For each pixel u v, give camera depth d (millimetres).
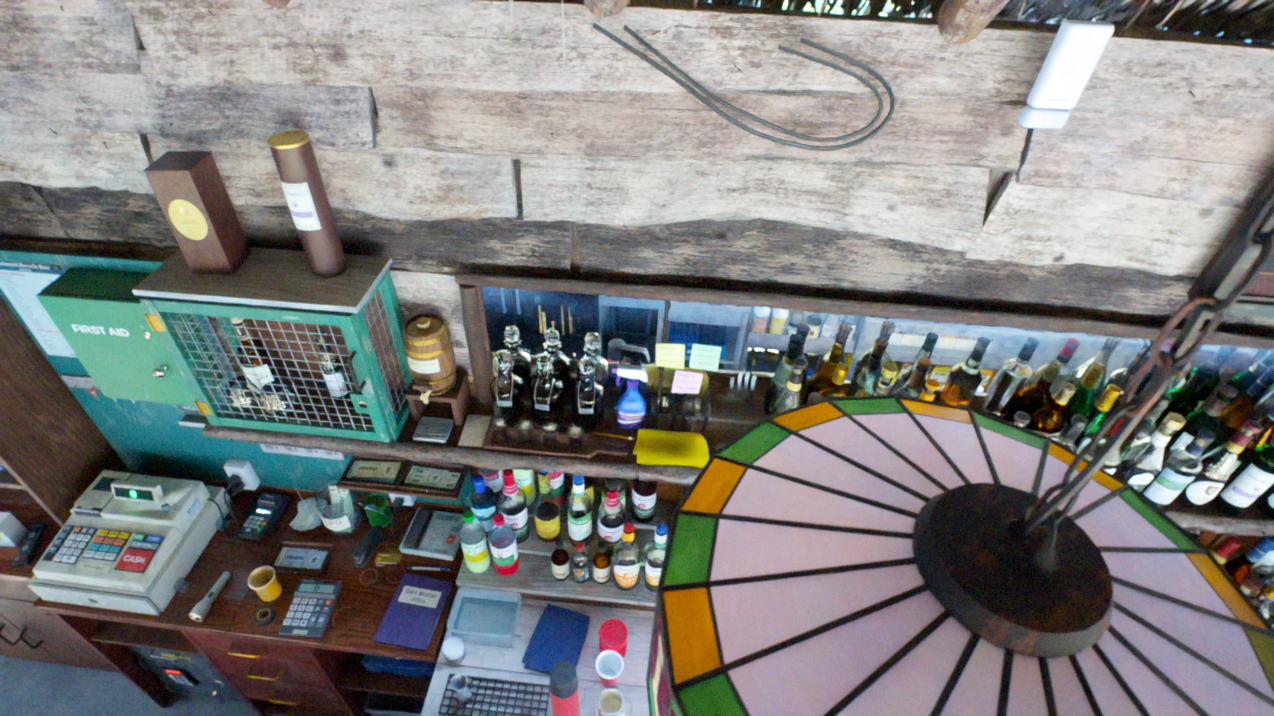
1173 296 1535
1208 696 348
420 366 1700
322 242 1501
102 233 1734
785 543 421
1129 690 333
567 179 1480
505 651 1907
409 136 1441
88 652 2509
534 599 2035
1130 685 337
